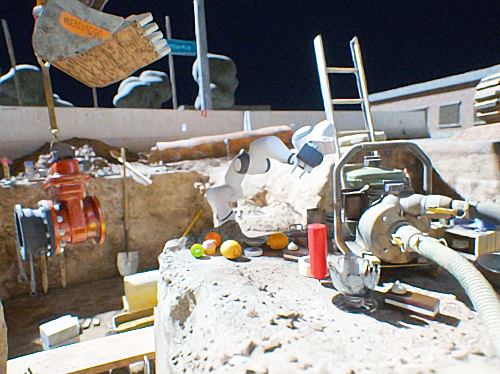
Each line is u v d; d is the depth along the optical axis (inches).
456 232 96.05
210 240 56.25
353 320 33.03
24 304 127.50
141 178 161.37
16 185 136.96
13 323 113.55
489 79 116.90
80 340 100.20
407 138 361.49
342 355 27.19
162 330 45.17
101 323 109.38
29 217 89.21
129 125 218.76
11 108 186.12
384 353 27.78
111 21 80.54
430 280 41.34
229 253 51.59
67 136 200.01
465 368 9.19
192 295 38.97
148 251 155.07
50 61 83.41
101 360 60.30
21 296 134.45
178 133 236.22
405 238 37.92
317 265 40.81
